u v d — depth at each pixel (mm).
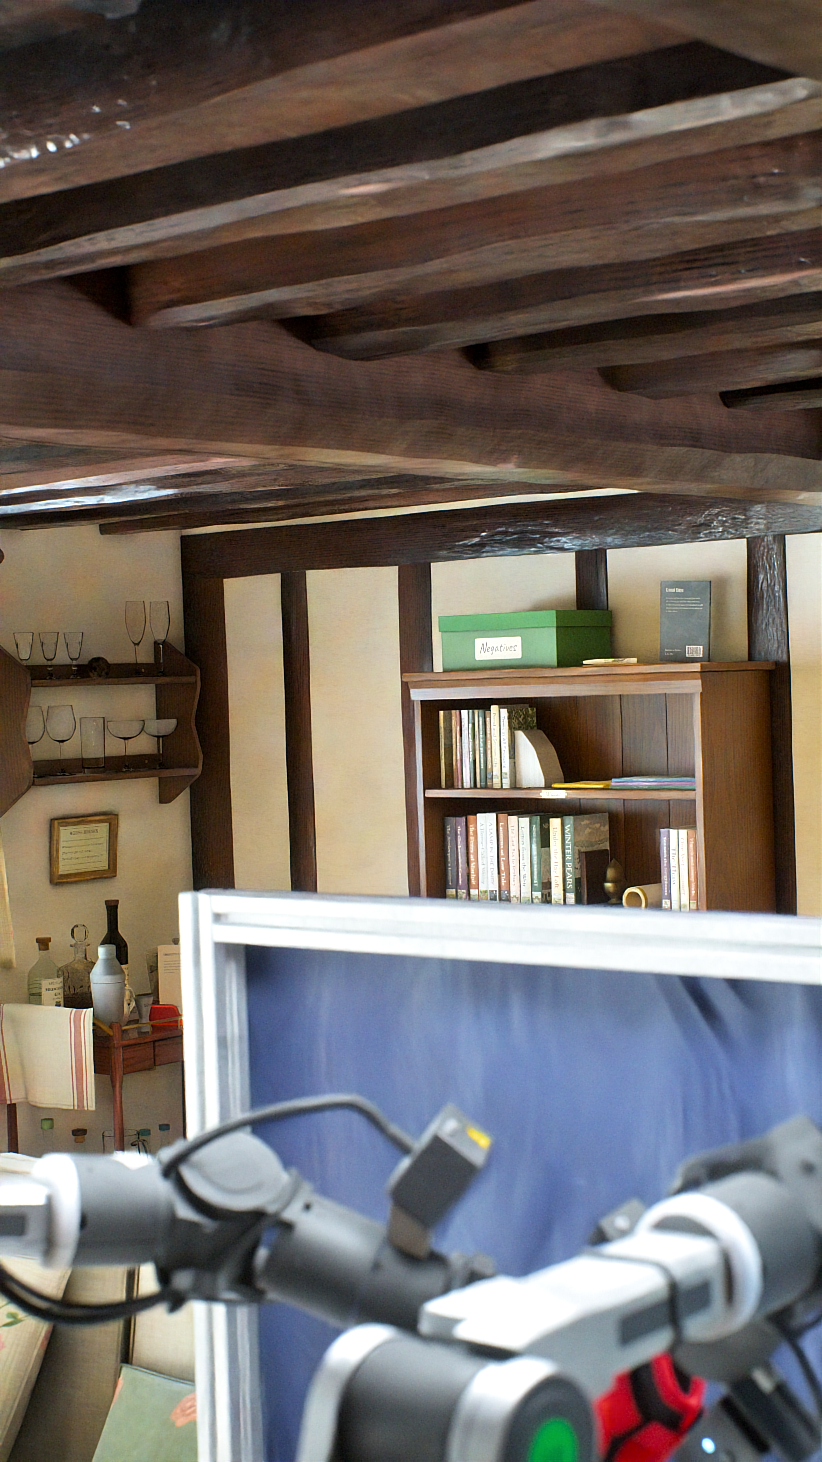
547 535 5727
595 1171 1769
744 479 3938
